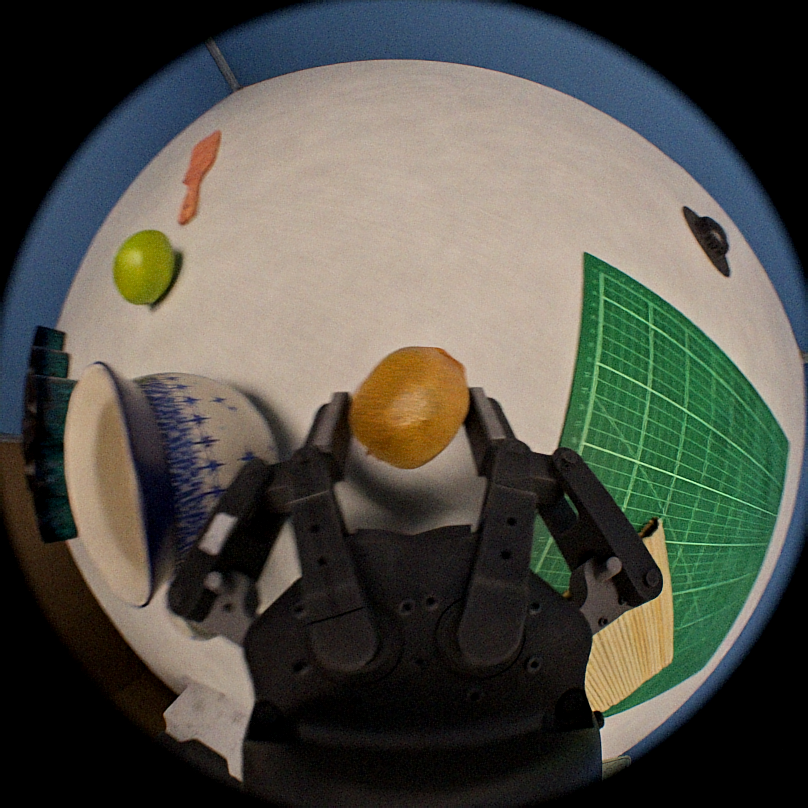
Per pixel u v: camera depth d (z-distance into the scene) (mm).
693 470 114
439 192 146
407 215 146
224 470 73
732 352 118
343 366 140
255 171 165
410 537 60
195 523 59
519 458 77
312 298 145
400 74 178
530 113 154
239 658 129
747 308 115
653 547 102
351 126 163
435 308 139
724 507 105
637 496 118
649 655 90
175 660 131
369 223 147
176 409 64
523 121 152
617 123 149
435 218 144
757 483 97
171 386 69
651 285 130
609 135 146
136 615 139
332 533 54
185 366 149
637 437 122
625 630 101
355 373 139
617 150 143
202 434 69
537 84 165
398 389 94
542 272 137
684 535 110
